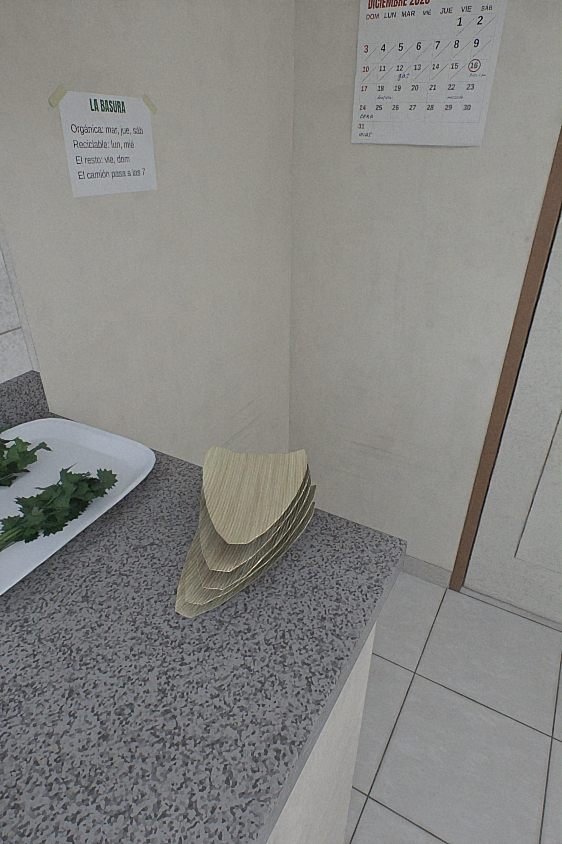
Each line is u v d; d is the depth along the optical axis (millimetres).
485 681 1418
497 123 1076
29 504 588
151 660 459
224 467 624
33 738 401
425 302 1318
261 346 1432
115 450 729
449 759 1245
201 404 1251
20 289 765
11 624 490
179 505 641
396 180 1223
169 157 955
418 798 1174
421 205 1220
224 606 510
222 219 1138
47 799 365
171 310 1069
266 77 1143
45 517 586
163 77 895
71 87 753
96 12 757
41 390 818
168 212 989
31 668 452
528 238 1141
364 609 508
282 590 527
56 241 797
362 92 1171
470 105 1080
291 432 1738
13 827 351
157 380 1087
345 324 1458
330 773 669
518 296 1204
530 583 1560
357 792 1184
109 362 956
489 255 1195
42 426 774
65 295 836
